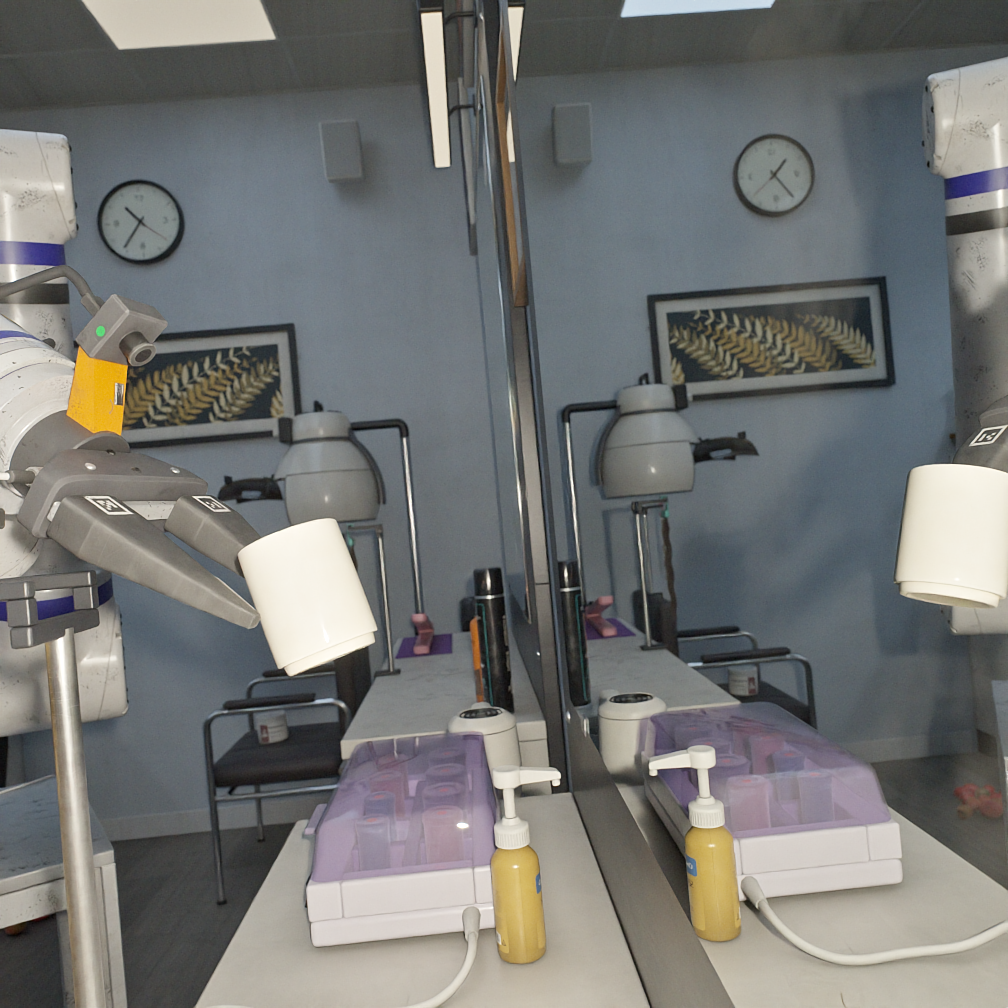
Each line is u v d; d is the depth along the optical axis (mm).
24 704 1069
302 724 3524
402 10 3046
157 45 3111
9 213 965
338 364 3547
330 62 3348
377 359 3553
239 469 3525
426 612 3550
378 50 3293
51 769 3480
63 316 1036
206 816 3492
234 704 2792
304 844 941
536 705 1495
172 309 3521
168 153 3528
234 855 3208
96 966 412
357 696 2913
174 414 3505
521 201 1017
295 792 2810
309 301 3545
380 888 700
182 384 3507
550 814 966
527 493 1388
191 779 3503
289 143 3549
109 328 472
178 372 3507
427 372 3561
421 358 3561
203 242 3530
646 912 575
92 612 443
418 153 3570
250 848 3264
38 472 431
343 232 3554
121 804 3490
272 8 2966
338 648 435
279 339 3526
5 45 3044
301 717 3524
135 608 3501
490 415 3476
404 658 2110
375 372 3552
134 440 3497
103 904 1005
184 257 3526
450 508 3559
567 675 970
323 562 441
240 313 3532
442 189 3573
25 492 482
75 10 2880
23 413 477
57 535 425
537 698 1563
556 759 1385
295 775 2841
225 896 2854
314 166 3552
